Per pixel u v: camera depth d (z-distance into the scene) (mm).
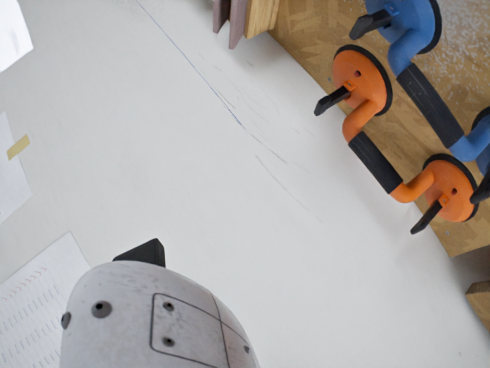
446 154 399
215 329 77
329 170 533
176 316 72
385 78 427
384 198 524
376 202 521
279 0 522
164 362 58
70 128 529
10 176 490
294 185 521
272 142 543
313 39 519
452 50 298
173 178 512
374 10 338
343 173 533
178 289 81
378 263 487
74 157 513
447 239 479
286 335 444
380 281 477
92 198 493
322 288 471
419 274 483
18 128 524
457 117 348
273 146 541
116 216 486
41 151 512
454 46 291
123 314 66
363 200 520
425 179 412
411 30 309
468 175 370
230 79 578
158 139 532
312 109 569
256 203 508
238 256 480
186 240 483
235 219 498
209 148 532
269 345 438
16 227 464
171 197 502
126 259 112
